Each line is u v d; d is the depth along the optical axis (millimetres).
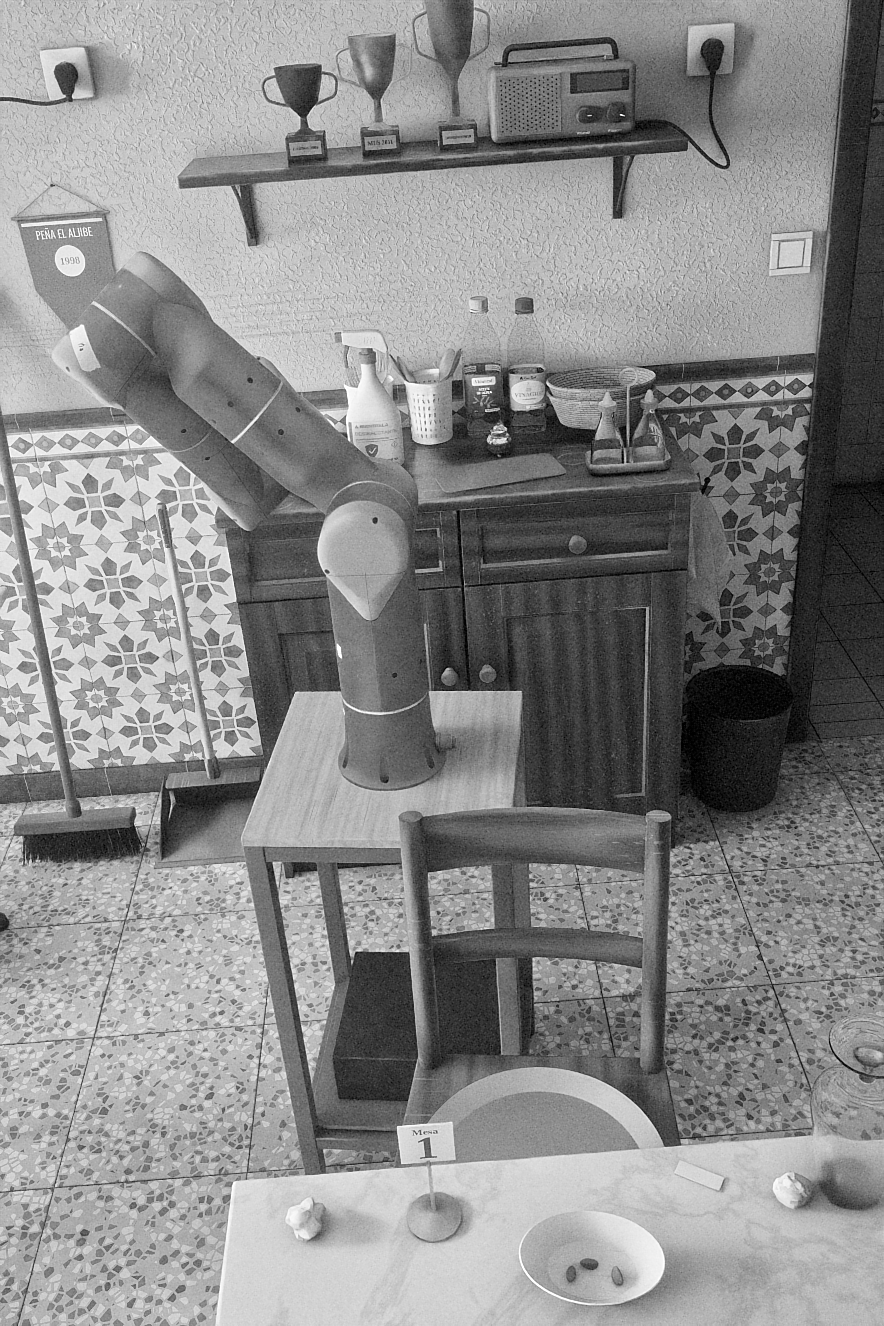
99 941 2592
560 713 2512
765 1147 1204
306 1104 1926
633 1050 2250
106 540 2704
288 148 2187
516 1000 1765
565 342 2523
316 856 1663
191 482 2644
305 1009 2389
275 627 2381
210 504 2671
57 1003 2445
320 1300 1098
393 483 1622
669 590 2376
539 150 2136
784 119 2324
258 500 1852
